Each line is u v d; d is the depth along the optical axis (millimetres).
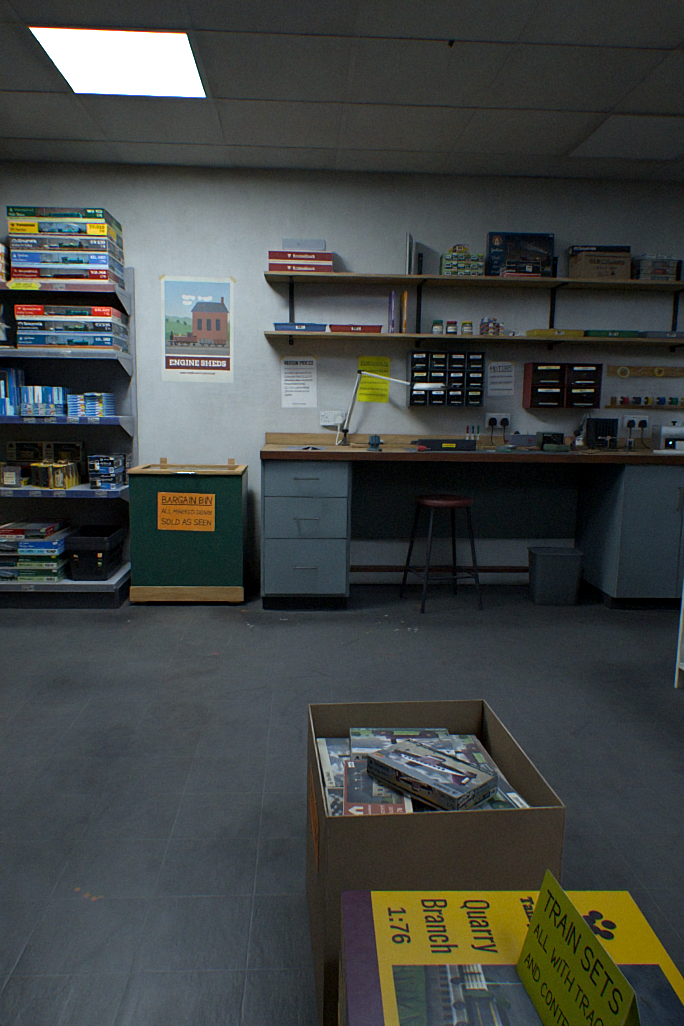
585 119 3450
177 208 4251
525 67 2936
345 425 4407
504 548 4643
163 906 1631
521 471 4545
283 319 4371
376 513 4540
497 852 1232
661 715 2698
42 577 3946
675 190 4370
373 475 4504
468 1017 736
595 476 4329
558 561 4131
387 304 4387
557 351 4477
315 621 3809
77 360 4321
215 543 4019
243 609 4012
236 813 2007
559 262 4400
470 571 4448
